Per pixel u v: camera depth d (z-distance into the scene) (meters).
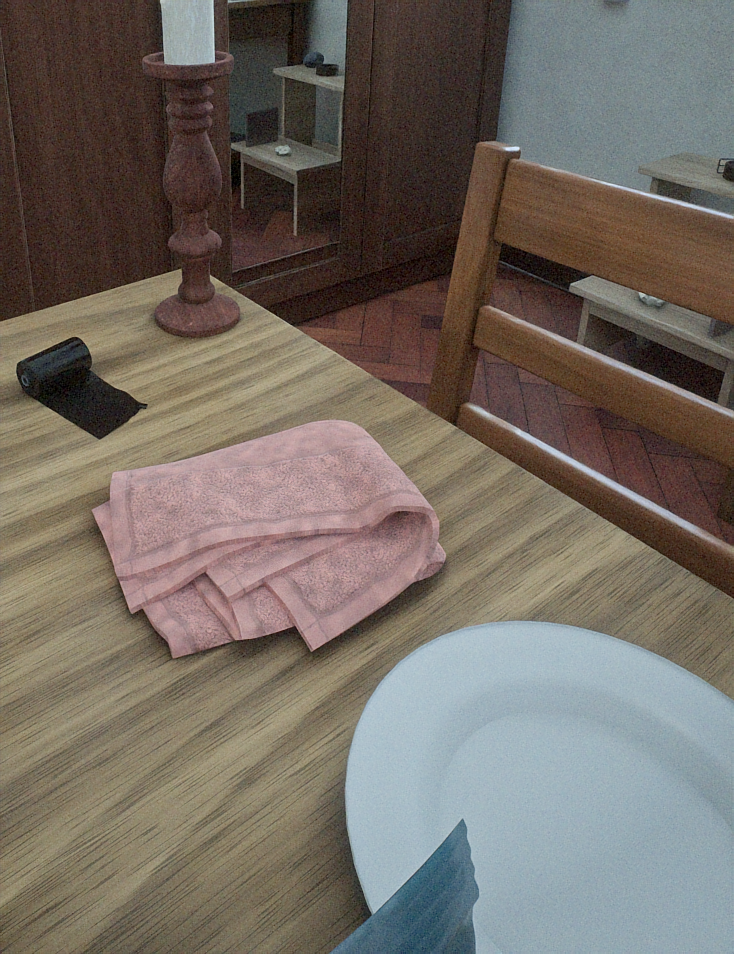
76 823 0.335
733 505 1.510
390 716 0.357
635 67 2.095
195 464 0.495
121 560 0.450
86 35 1.629
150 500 0.473
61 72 1.626
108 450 0.560
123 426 0.585
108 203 1.779
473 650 0.388
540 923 0.295
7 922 0.303
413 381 1.988
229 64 0.632
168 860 0.321
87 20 1.620
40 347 0.690
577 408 1.873
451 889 0.138
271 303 2.124
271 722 0.374
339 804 0.340
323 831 0.330
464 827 0.141
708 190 1.768
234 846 0.325
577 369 0.682
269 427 0.581
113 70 1.684
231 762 0.357
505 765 0.349
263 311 0.743
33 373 0.607
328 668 0.399
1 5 1.521
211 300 0.721
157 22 1.702
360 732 0.350
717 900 0.301
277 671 0.398
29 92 1.604
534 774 0.345
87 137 1.702
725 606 0.430
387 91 2.101
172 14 0.615
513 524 0.488
